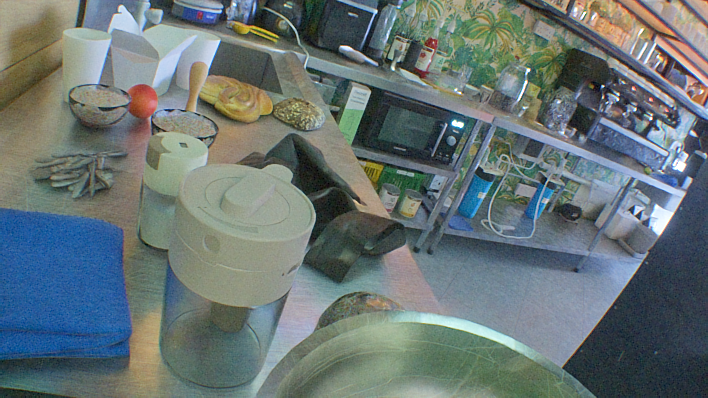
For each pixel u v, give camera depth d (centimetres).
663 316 110.2
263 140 73.5
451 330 28.5
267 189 26.3
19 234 30.3
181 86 82.8
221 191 26.0
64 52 55.4
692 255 105.3
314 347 22.6
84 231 34.0
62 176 41.4
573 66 251.8
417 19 228.0
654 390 106.1
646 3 218.4
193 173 26.5
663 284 112.7
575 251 271.9
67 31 56.8
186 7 146.6
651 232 316.3
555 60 262.2
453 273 227.6
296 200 28.4
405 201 221.6
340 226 47.3
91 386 24.6
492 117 198.8
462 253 251.9
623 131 242.1
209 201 24.5
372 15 187.9
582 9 231.9
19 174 40.2
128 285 34.4
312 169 57.9
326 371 24.9
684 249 108.3
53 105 57.0
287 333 37.0
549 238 271.4
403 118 194.1
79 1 75.9
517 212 293.5
